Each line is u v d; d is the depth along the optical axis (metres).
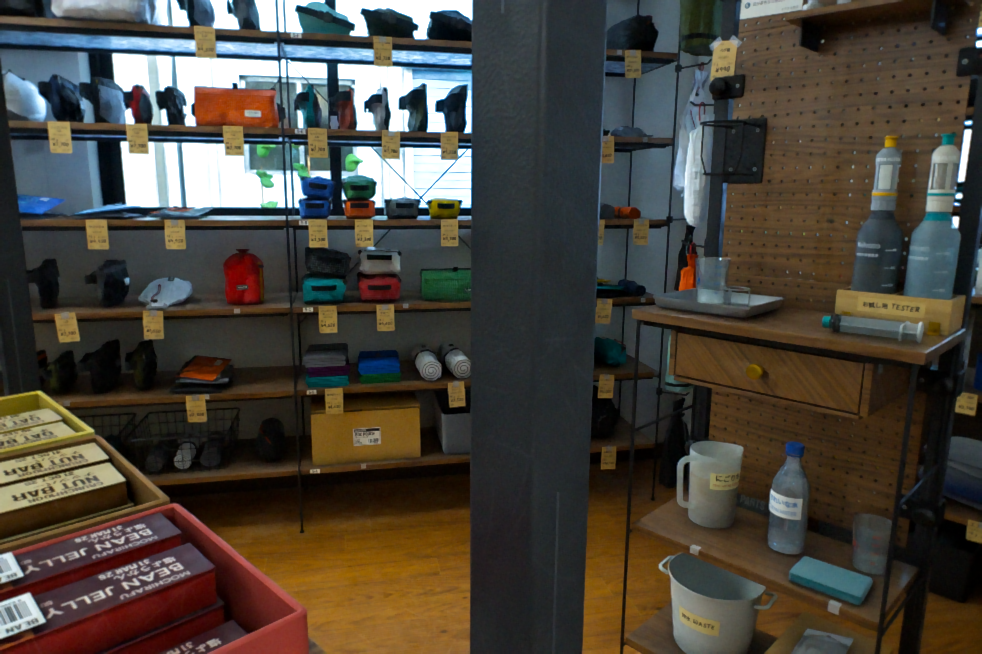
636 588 1.971
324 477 2.640
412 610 1.859
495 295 0.209
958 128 1.122
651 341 2.832
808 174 1.298
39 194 2.258
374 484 2.654
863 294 1.165
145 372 2.158
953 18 1.108
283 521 2.352
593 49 0.198
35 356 0.743
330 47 2.045
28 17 1.869
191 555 0.264
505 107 0.196
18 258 0.719
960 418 2.170
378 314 2.198
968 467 1.874
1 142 0.695
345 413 2.263
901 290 1.196
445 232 2.190
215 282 2.427
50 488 0.331
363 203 2.152
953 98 1.122
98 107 1.969
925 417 2.240
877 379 1.069
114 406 2.103
